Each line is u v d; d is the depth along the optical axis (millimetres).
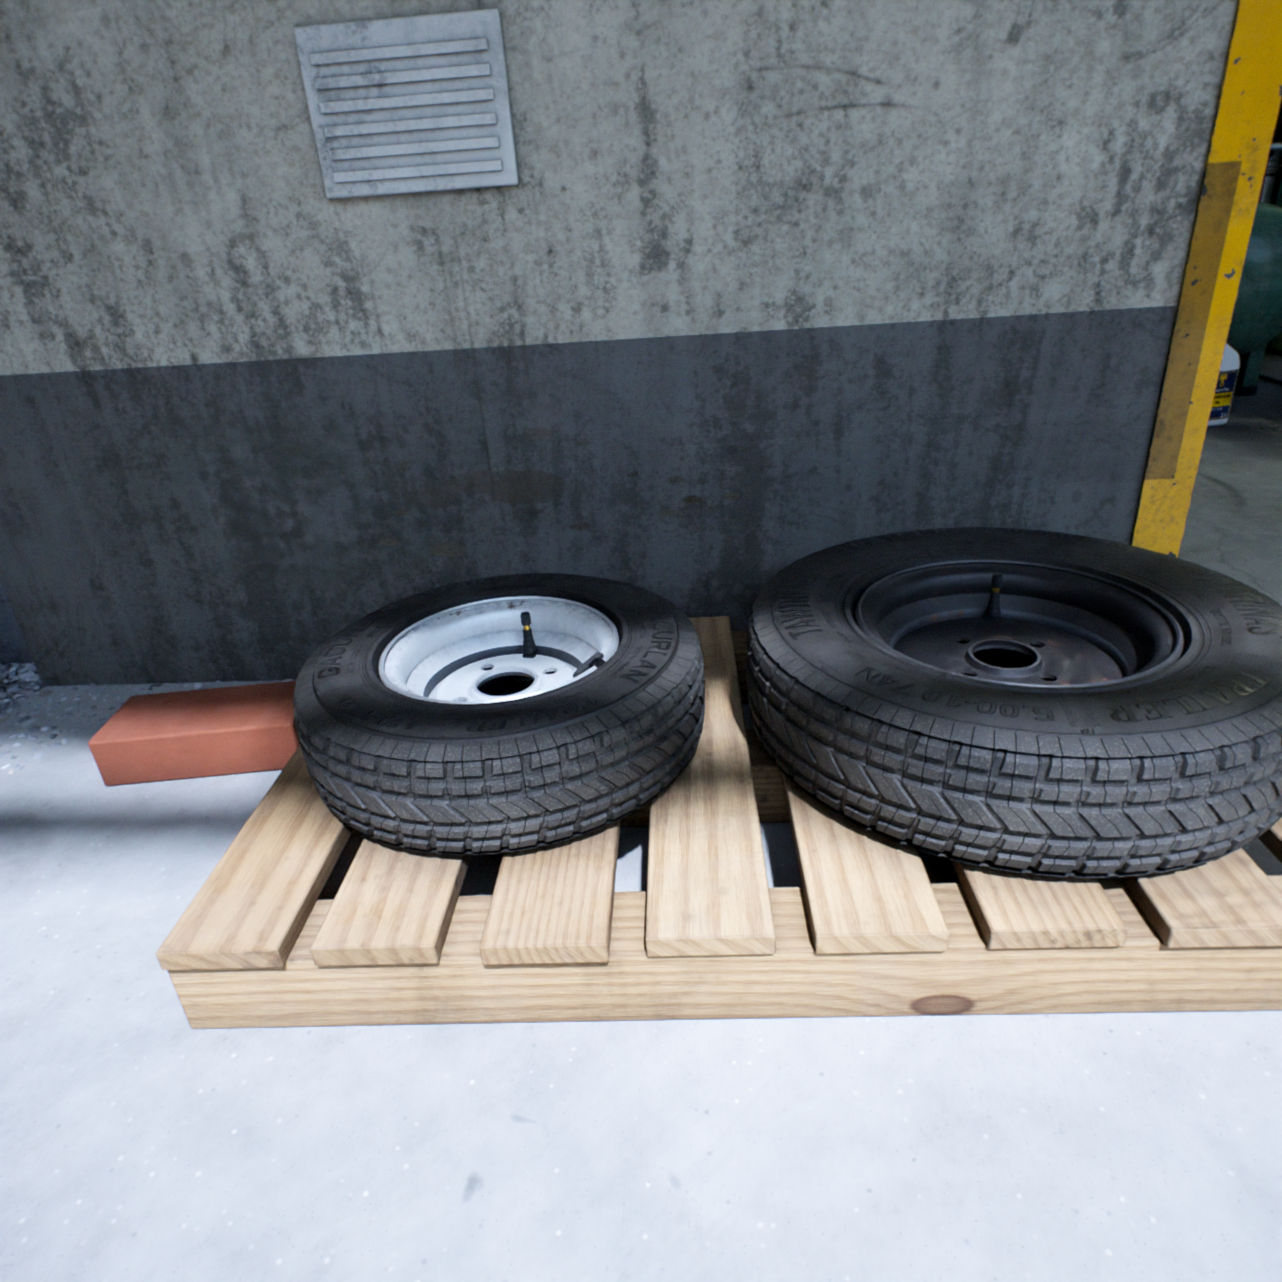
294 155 974
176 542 1195
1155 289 975
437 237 1001
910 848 726
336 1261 553
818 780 750
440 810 711
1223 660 711
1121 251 961
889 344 1019
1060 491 1082
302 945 698
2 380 1110
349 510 1157
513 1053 682
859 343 1021
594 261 1001
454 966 680
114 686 1300
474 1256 550
